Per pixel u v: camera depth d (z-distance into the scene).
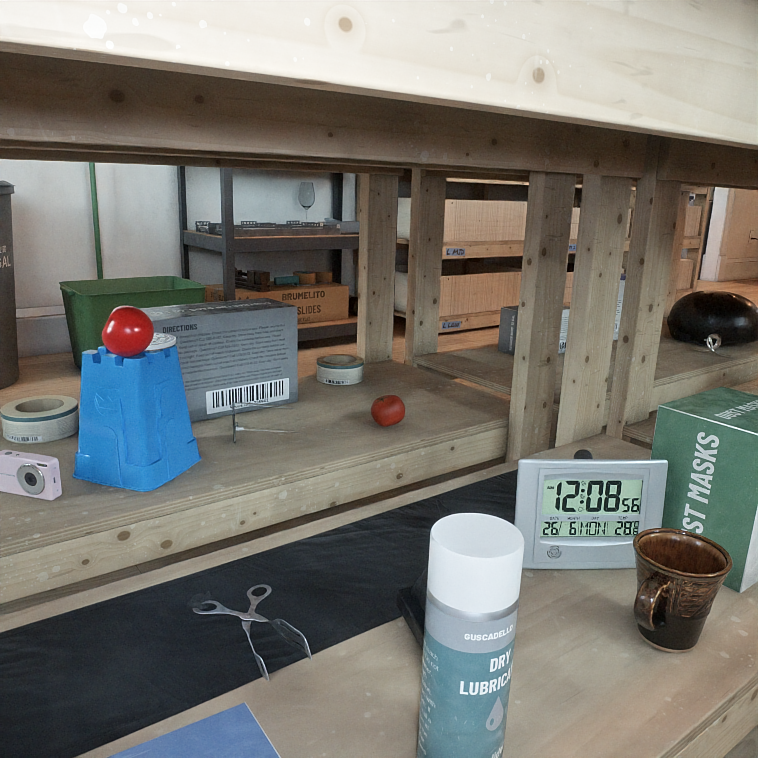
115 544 0.899
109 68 0.603
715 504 0.764
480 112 0.877
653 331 1.290
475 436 1.286
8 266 2.291
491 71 0.259
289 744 0.532
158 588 0.732
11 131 0.569
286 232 2.860
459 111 0.856
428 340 1.824
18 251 2.674
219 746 0.448
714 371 1.815
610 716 0.570
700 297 2.049
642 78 0.316
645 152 1.111
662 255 1.248
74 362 2.657
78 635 0.650
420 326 1.795
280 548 0.822
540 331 1.269
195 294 2.553
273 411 1.324
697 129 0.353
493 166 0.914
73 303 2.451
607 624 0.695
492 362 1.759
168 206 2.992
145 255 2.982
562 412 1.220
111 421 0.962
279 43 0.206
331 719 0.559
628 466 0.776
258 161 1.393
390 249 1.675
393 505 0.946
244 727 0.465
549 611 0.715
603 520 0.788
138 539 0.918
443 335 3.424
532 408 1.310
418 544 0.842
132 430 0.957
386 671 0.618
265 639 0.655
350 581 0.758
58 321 2.815
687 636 0.641
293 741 0.535
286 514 1.060
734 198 5.913
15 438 1.121
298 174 3.338
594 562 0.793
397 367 1.680
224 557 0.800
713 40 0.343
